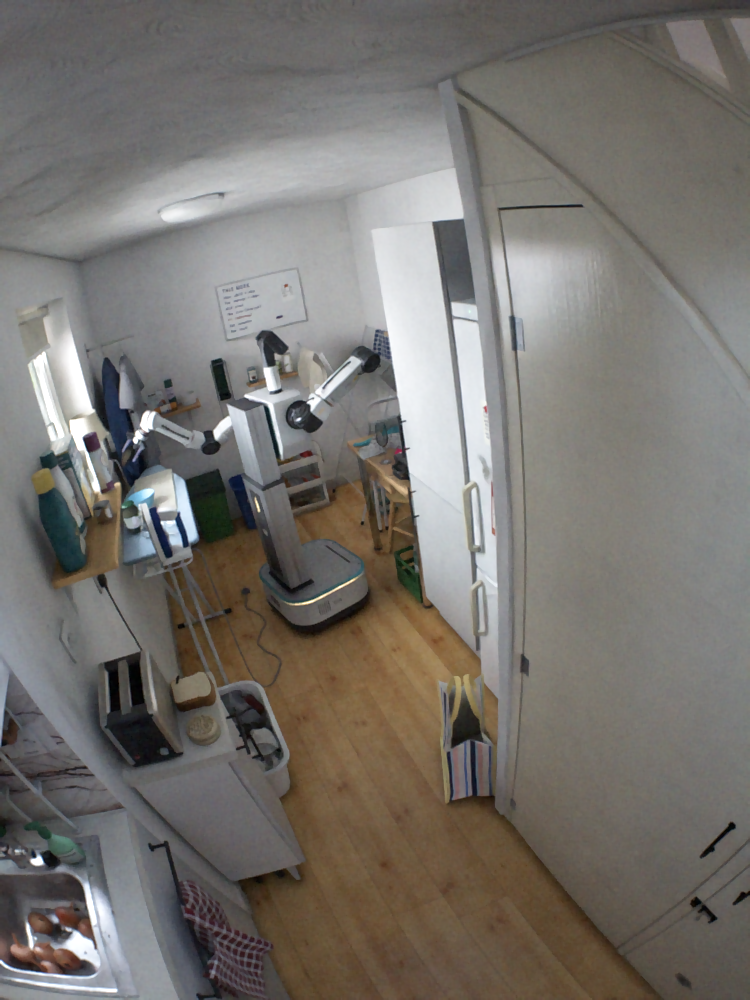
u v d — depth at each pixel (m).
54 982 0.494
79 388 2.534
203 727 1.232
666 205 0.488
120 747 1.099
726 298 0.472
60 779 0.923
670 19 0.276
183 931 0.842
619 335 0.669
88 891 0.787
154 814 1.197
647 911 0.895
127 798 1.071
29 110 0.376
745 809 0.587
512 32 0.446
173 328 3.467
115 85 0.426
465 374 1.680
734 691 0.616
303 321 3.800
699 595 0.664
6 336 1.261
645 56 0.364
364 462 3.253
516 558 1.159
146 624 2.345
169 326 3.450
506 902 1.403
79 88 0.386
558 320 0.779
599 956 1.073
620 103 0.453
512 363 0.938
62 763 0.910
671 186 0.465
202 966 0.773
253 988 0.815
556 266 0.731
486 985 1.081
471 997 1.042
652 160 0.468
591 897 1.200
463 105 0.709
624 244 0.571
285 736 2.292
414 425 2.253
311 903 1.503
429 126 1.161
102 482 1.648
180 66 0.439
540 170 0.664
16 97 0.317
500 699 1.451
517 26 0.421
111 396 2.745
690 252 0.491
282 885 1.584
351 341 4.013
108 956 0.619
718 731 0.657
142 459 3.030
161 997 0.544
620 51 0.390
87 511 1.502
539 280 0.782
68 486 1.358
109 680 1.216
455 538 2.235
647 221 0.529
